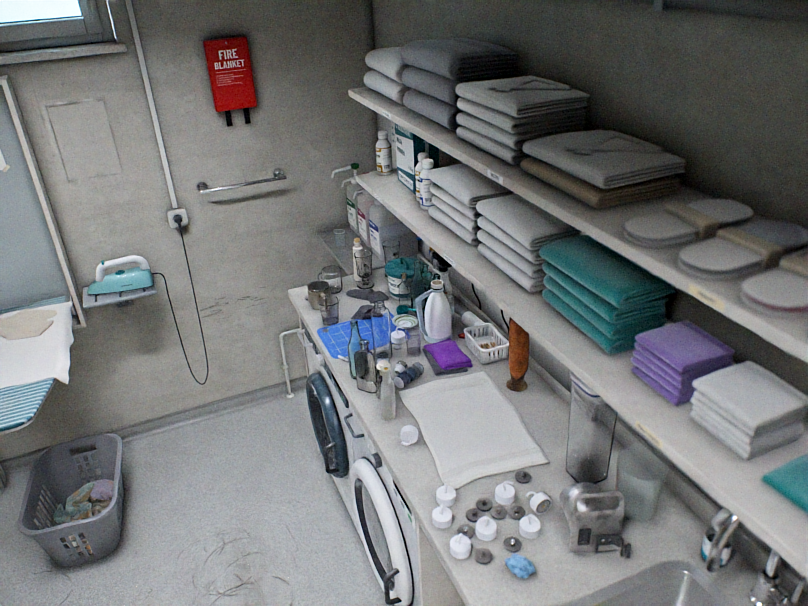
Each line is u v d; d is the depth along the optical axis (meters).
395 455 1.890
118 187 2.867
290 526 2.859
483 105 1.721
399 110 2.200
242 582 2.623
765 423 1.154
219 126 2.923
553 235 1.713
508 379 2.178
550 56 1.830
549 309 1.699
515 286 1.813
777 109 1.227
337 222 3.350
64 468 3.015
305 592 2.570
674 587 1.540
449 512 1.665
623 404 1.356
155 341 3.242
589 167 1.375
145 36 2.660
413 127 2.025
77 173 2.779
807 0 1.081
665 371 1.352
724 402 1.196
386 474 2.052
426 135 1.949
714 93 1.350
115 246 2.970
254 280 3.309
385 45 2.912
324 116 3.088
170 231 3.038
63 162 2.740
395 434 1.968
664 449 1.259
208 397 3.495
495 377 2.190
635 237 1.235
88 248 2.928
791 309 0.981
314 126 3.090
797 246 1.144
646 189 1.399
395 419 2.027
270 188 3.136
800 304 0.975
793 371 1.327
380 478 2.204
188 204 3.017
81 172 2.784
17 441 3.185
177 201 2.992
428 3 2.438
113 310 3.093
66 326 2.699
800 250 1.162
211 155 2.963
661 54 1.457
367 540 2.429
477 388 2.137
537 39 1.868
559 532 1.626
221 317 3.325
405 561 2.040
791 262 1.065
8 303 2.887
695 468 1.191
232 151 2.992
